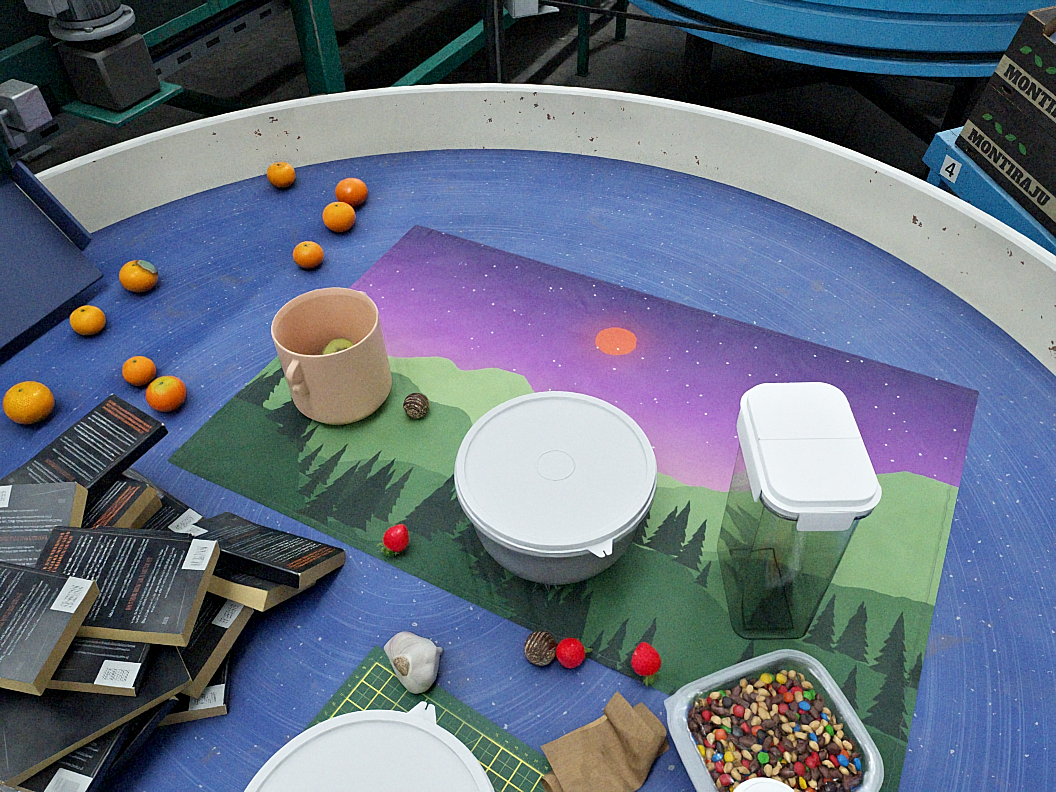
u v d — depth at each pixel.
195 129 1.641
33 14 1.572
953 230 1.383
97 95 1.627
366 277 1.471
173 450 1.196
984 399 1.222
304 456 1.180
